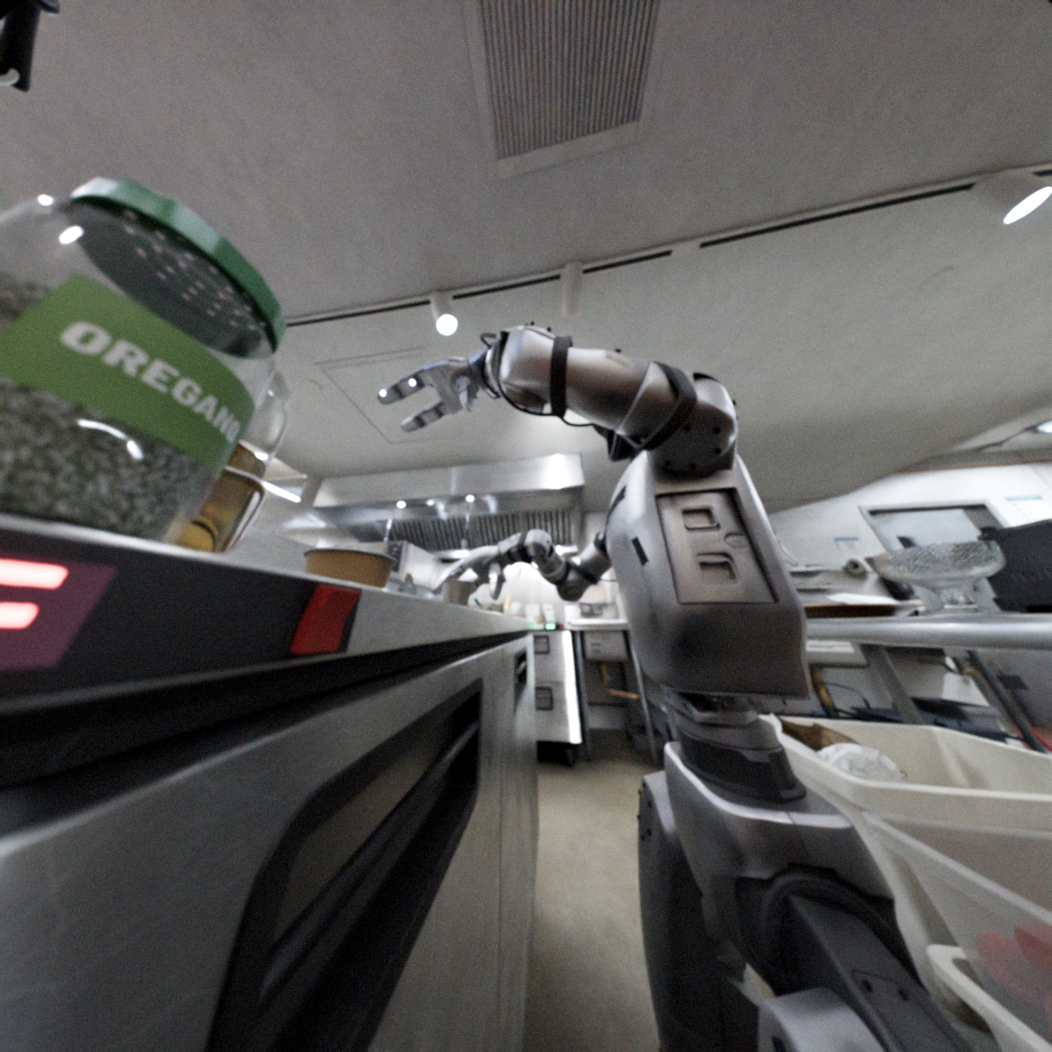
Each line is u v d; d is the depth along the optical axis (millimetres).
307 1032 143
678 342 1310
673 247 979
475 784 341
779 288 1125
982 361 1473
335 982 162
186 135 772
